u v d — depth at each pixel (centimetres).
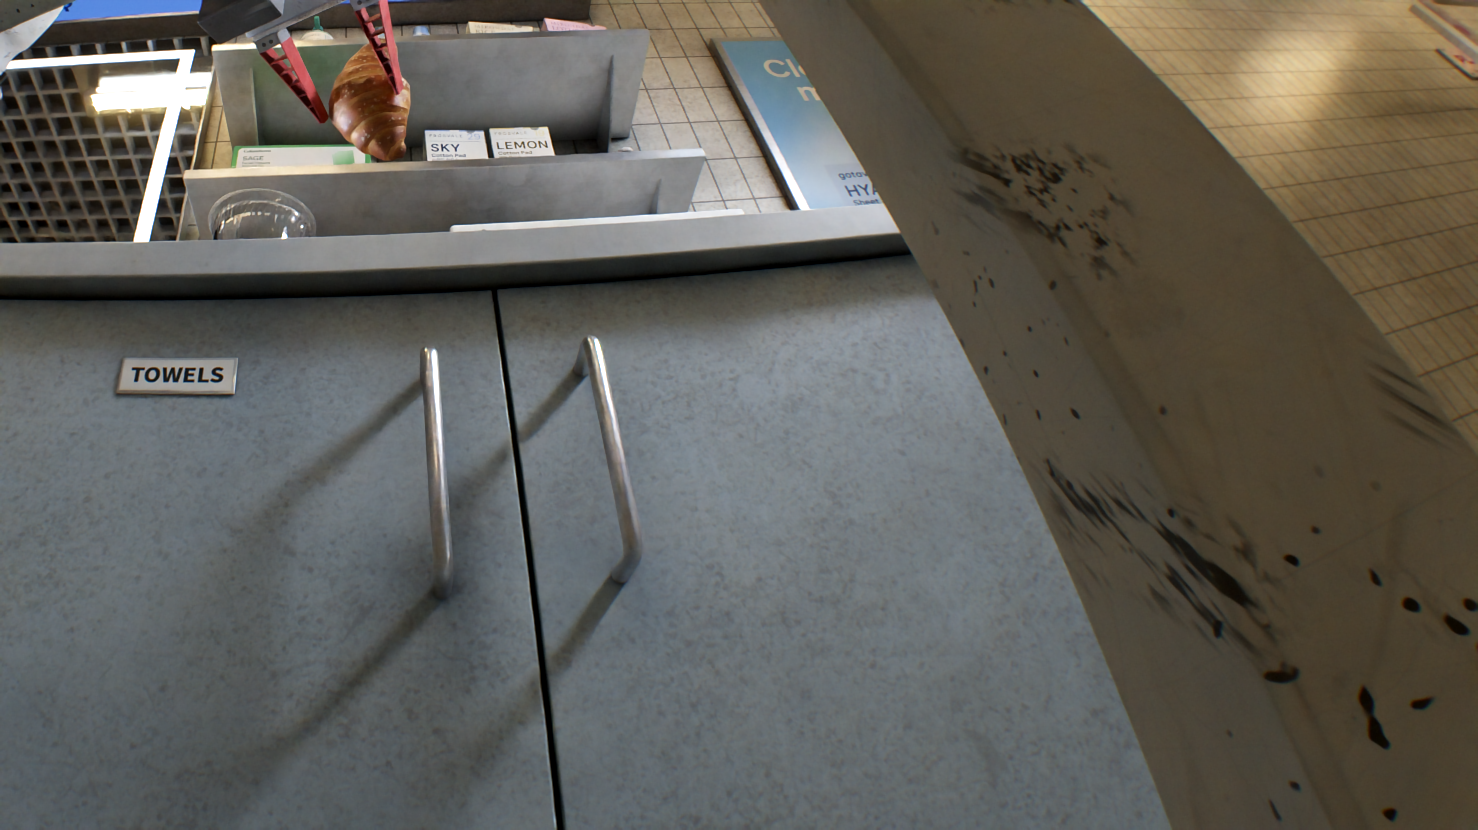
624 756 30.8
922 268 9.7
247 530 40.4
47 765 30.7
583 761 30.8
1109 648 5.7
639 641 34.9
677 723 31.7
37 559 38.8
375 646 35.6
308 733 32.4
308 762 31.4
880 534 37.5
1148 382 5.3
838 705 31.1
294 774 30.9
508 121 146.3
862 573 36.0
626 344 48.3
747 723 31.2
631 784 29.8
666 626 35.3
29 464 43.1
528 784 30.2
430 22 178.9
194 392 46.8
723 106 155.8
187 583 38.1
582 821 28.7
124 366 48.1
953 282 8.8
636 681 33.4
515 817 29.1
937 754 28.4
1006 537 36.0
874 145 10.6
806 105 151.8
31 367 48.2
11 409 45.8
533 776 30.5
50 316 51.2
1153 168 6.6
